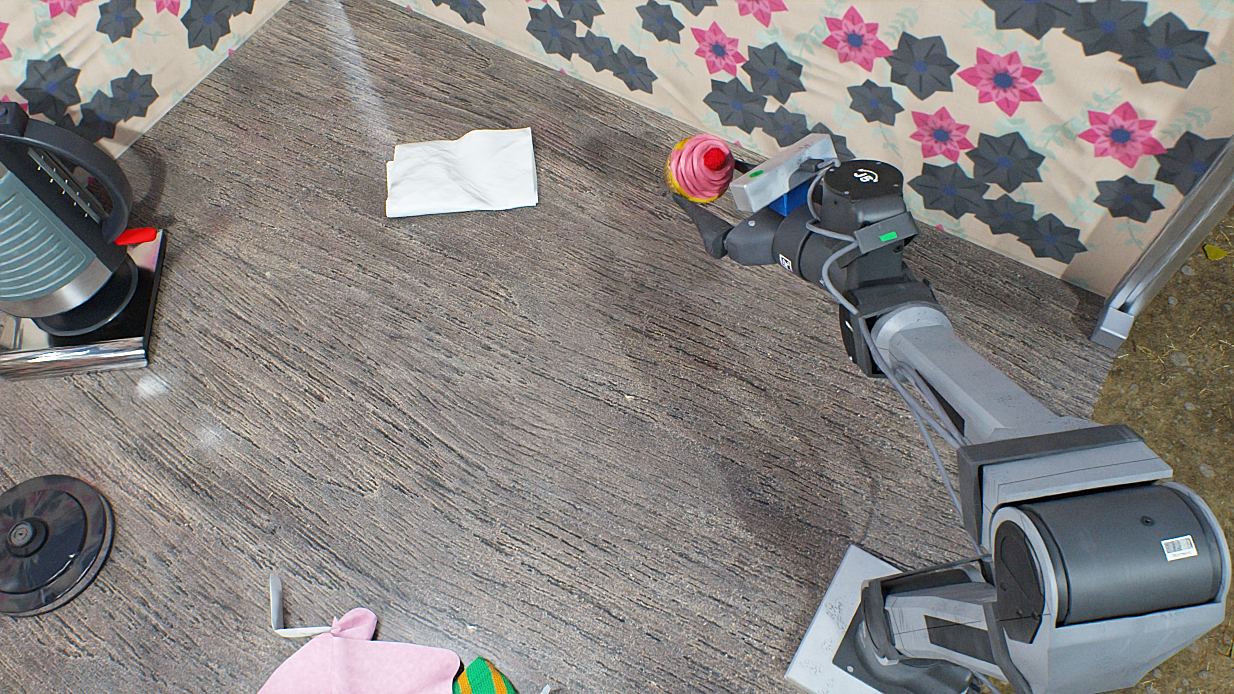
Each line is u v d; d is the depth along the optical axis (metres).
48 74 1.041
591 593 0.859
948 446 0.909
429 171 1.101
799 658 0.804
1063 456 0.453
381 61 1.227
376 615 0.860
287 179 1.134
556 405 0.958
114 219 0.926
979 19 0.810
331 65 1.229
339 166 1.139
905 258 1.022
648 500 0.900
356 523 0.907
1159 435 1.766
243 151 1.162
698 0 0.972
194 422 0.973
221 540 0.906
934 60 0.868
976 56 0.840
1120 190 0.867
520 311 1.018
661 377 0.967
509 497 0.910
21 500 0.913
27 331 1.013
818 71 0.957
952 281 1.004
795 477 0.903
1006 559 0.443
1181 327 1.878
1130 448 0.453
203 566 0.894
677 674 0.818
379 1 1.287
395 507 0.912
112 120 1.139
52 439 0.974
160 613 0.874
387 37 1.250
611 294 1.022
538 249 1.058
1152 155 0.820
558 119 1.156
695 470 0.913
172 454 0.956
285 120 1.184
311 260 1.070
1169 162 0.816
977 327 0.974
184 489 0.936
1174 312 1.896
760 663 0.819
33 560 0.877
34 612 0.871
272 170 1.143
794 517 0.883
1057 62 0.801
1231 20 0.695
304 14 1.283
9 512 0.906
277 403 0.979
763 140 1.086
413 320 1.021
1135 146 0.822
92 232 0.932
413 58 1.226
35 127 0.827
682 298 1.014
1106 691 0.473
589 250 1.053
